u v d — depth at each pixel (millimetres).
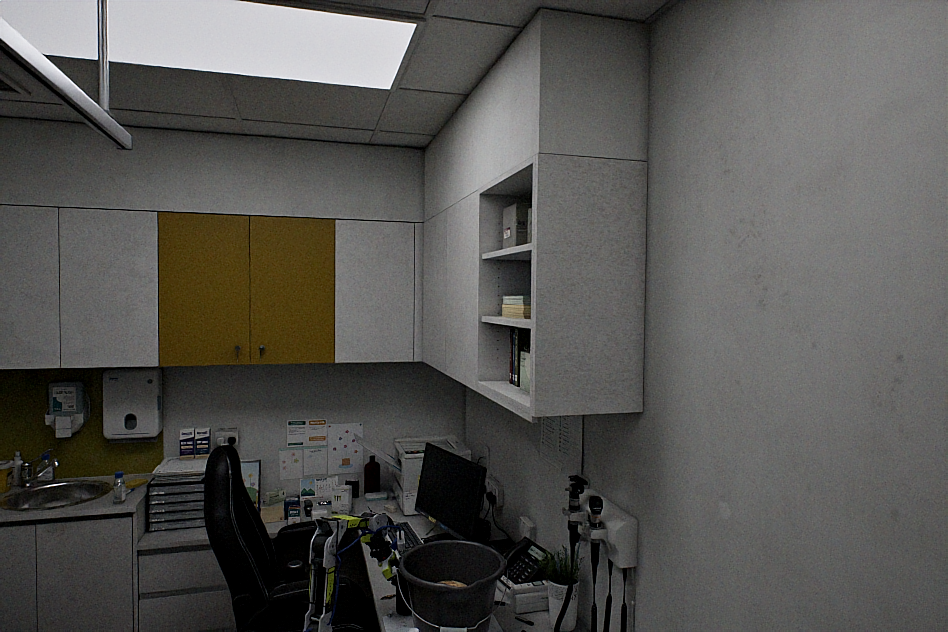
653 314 1659
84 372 3048
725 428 1375
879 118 1007
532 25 1644
